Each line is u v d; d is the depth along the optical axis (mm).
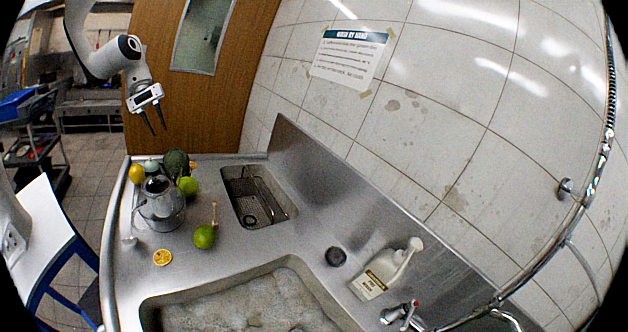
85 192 612
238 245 378
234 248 365
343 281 379
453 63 270
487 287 173
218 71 877
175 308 200
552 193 108
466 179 270
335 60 527
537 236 120
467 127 266
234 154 719
